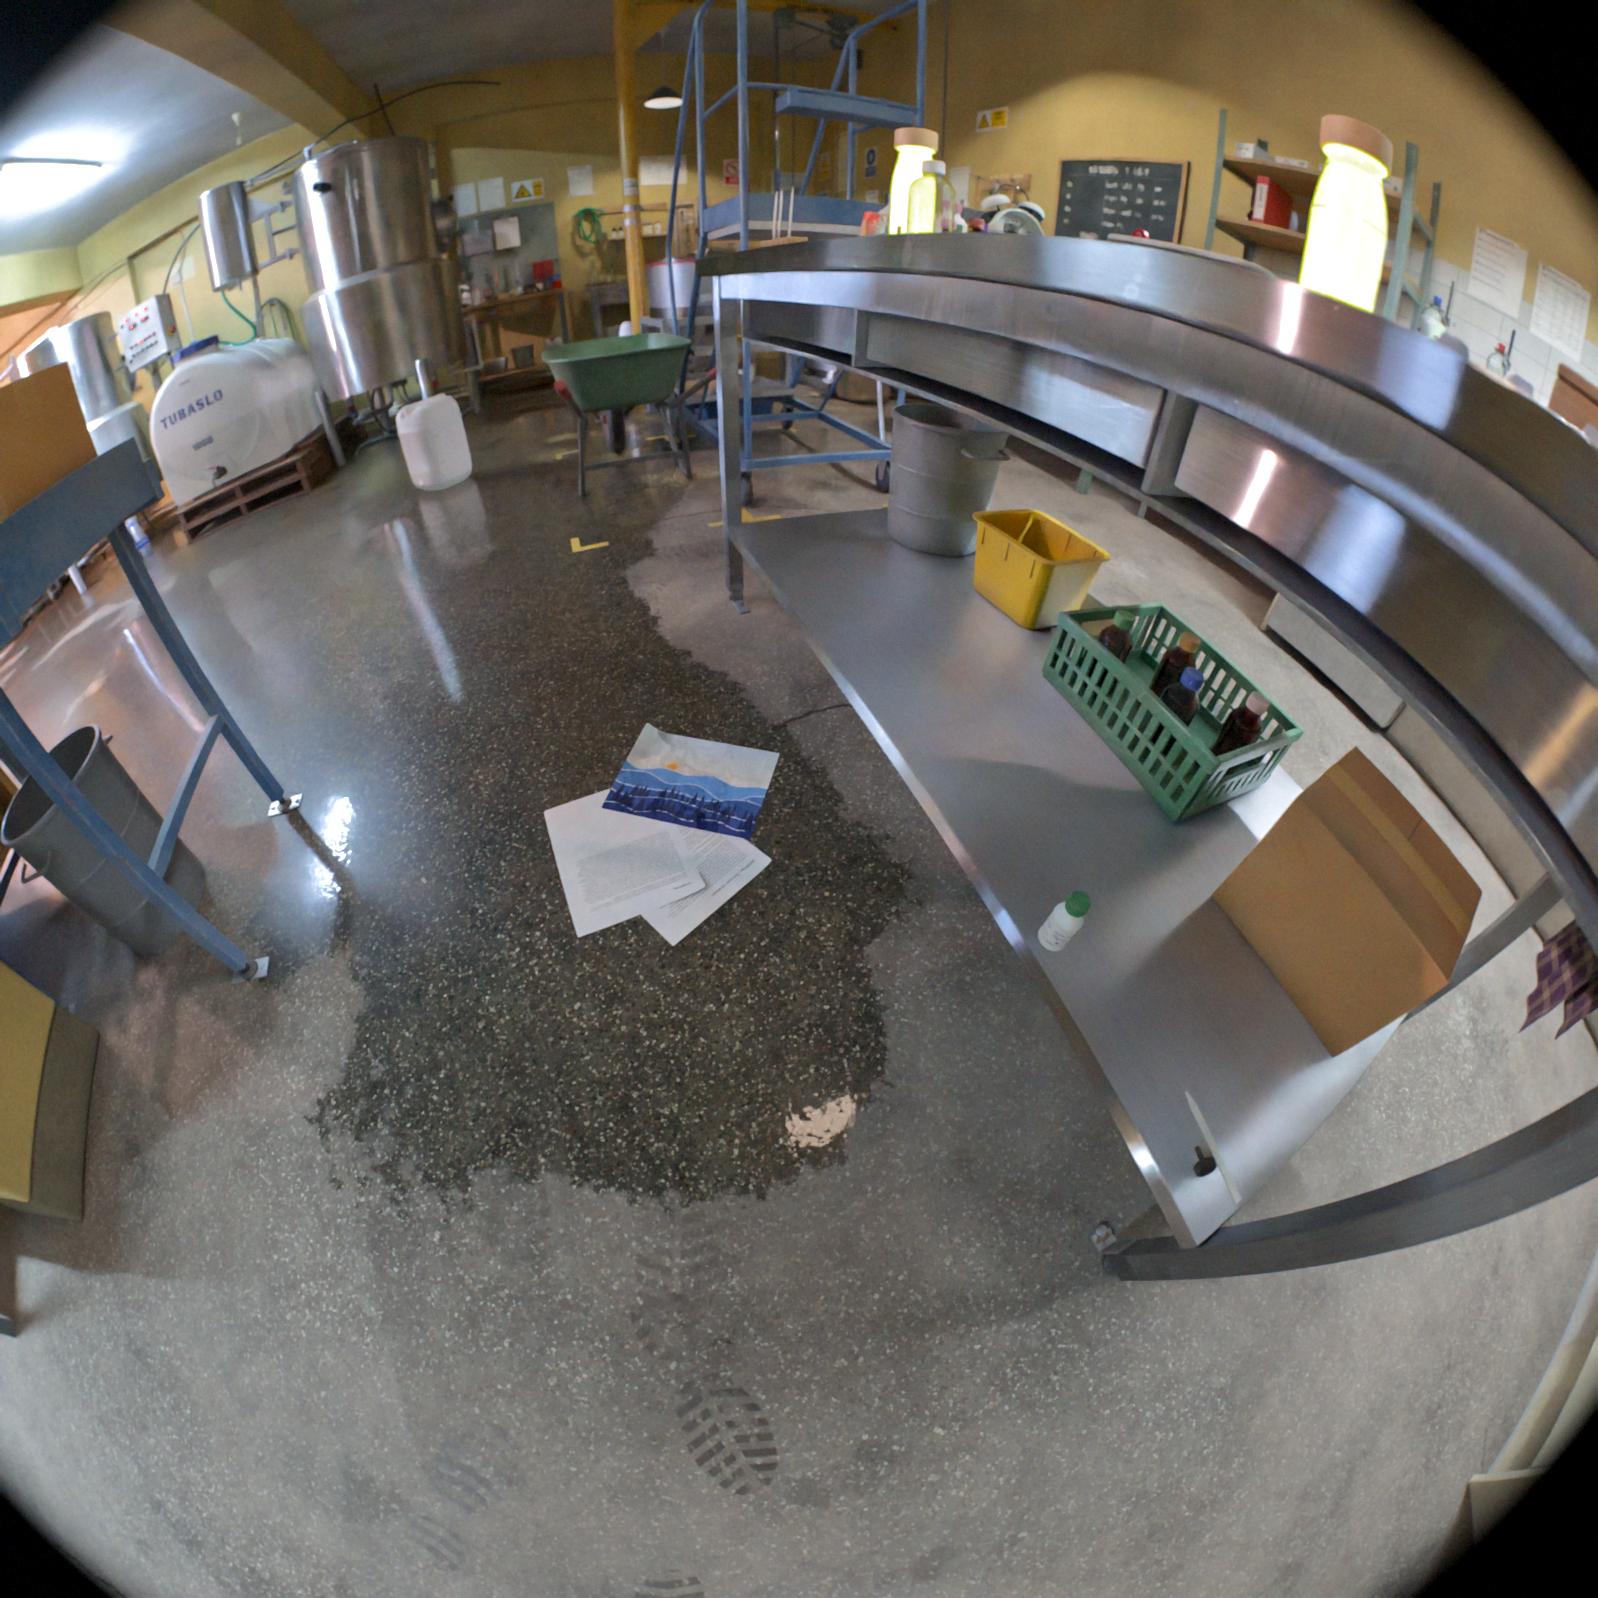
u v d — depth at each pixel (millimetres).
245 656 1486
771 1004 798
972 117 1921
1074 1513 298
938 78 1878
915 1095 706
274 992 766
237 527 2618
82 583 2550
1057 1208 589
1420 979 357
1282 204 866
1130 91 1069
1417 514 154
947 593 1123
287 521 2462
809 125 3165
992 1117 679
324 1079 682
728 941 865
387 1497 291
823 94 917
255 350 2364
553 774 1095
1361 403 158
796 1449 409
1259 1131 438
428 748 1152
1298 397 192
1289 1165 561
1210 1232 380
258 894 893
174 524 3205
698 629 1422
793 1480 380
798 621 1058
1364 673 1194
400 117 2077
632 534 1835
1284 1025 513
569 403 1553
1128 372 293
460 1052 734
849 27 1709
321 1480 277
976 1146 655
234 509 2931
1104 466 389
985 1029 763
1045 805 748
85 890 608
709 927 880
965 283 391
